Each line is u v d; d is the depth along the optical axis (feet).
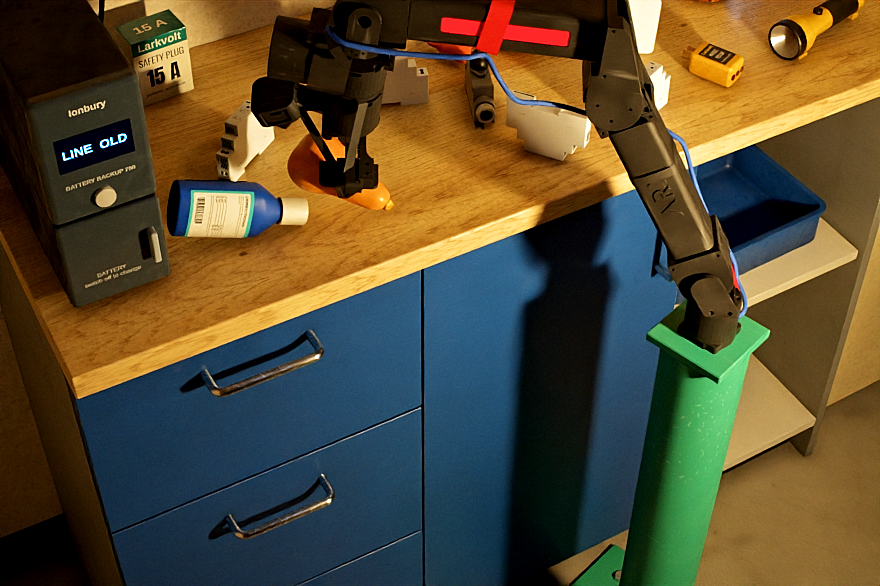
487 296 5.492
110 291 4.736
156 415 4.941
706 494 5.609
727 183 7.364
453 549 6.543
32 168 4.464
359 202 4.905
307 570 6.031
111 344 4.629
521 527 6.741
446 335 5.511
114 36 5.711
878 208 6.771
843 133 6.799
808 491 7.900
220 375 4.984
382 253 4.977
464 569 6.712
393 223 5.098
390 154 5.400
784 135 7.236
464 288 5.388
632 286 5.962
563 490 6.727
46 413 5.968
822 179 7.074
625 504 7.143
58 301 4.779
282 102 4.516
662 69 5.851
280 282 4.861
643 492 5.723
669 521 5.703
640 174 4.565
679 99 5.692
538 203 5.190
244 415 5.185
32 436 6.873
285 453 5.450
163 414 4.956
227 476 5.354
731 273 4.822
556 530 6.938
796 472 8.004
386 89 5.569
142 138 4.412
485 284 5.439
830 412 8.350
